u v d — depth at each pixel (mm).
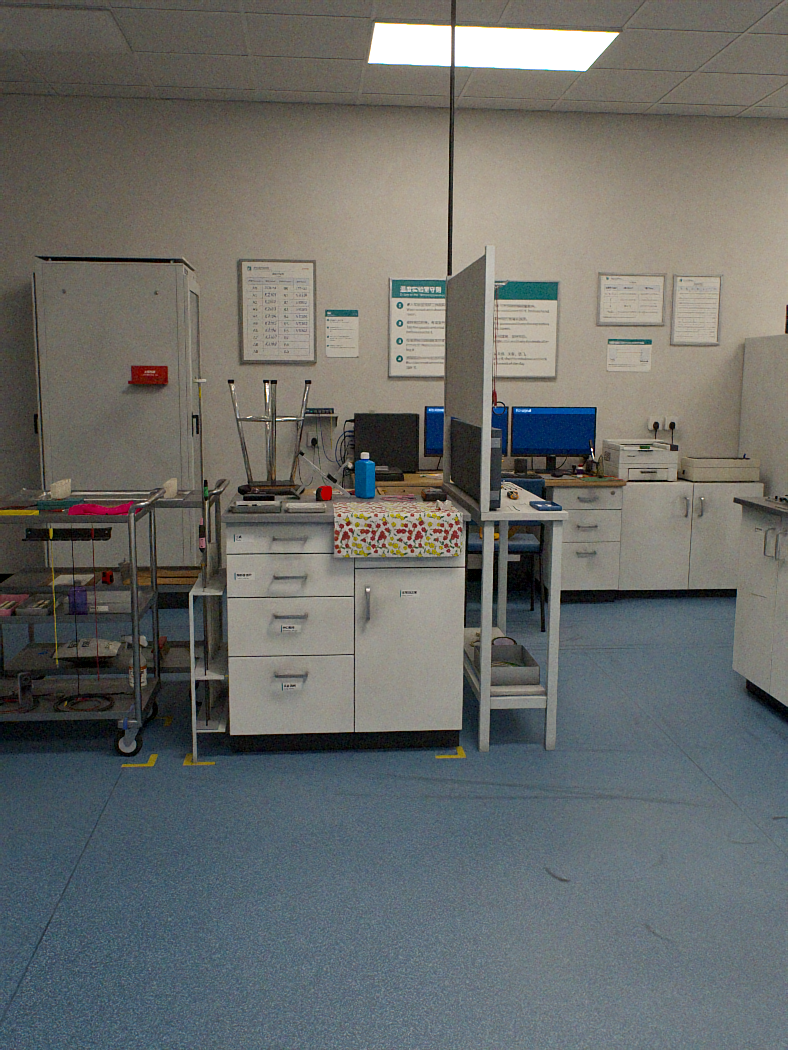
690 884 2581
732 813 3006
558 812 3004
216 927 2363
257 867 2654
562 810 3019
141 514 3390
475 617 5456
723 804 3070
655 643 4944
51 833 2842
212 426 6127
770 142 6163
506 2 4280
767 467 6018
